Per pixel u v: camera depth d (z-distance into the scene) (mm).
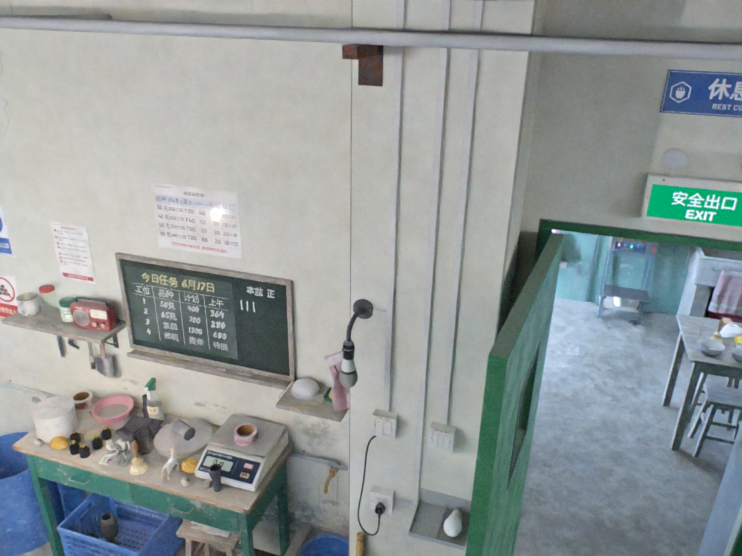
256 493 2620
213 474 2567
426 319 1889
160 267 2753
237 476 2641
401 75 1628
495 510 1705
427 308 1873
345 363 1867
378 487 2227
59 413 2875
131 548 3305
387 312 1922
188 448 2828
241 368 2828
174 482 2668
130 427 2981
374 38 1489
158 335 2918
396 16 1572
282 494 2986
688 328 4201
